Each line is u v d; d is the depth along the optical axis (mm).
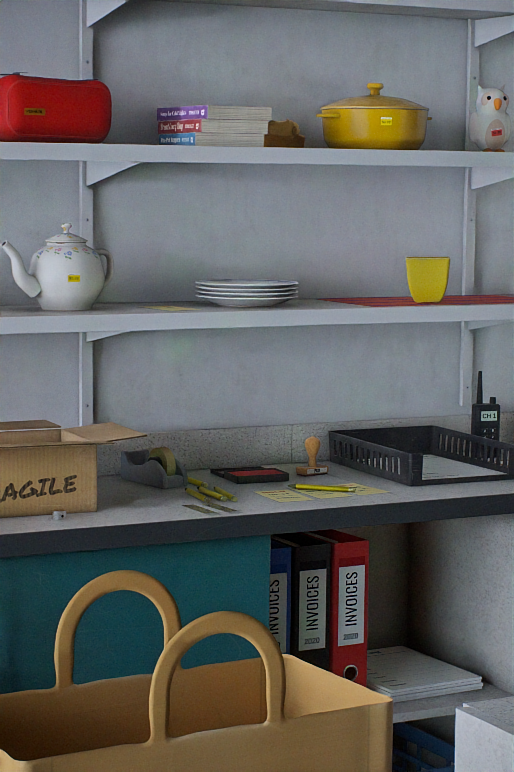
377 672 3679
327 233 3797
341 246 3815
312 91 3747
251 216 3714
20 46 3458
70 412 3581
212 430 3704
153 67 3584
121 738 1444
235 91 3669
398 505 3345
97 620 3135
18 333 3193
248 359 3745
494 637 3672
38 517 3159
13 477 3147
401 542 3942
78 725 1423
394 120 3538
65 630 1409
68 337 3562
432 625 3879
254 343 3747
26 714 1399
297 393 3804
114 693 1436
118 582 1428
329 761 1357
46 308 3349
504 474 3605
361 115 3536
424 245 3906
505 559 3627
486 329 4000
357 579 3513
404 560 3950
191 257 3663
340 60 3768
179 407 3686
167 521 3139
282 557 3433
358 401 3873
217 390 3720
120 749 1265
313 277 3793
